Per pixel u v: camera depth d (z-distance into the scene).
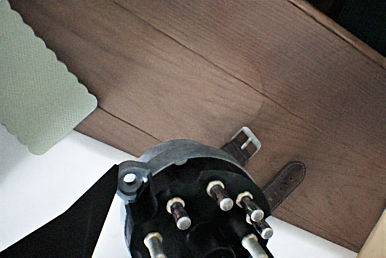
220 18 0.272
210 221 0.121
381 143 0.310
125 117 0.256
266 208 0.125
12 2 0.237
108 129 0.253
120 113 0.255
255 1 0.279
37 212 0.242
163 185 0.113
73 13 0.246
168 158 0.124
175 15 0.264
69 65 0.246
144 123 0.259
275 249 0.286
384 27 1.035
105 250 0.253
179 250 0.121
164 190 0.113
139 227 0.114
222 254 0.110
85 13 0.248
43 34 0.242
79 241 0.084
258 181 0.282
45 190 0.243
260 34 0.281
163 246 0.119
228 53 0.274
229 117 0.275
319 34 0.293
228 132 0.275
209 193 0.116
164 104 0.263
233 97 0.276
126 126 0.256
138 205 0.123
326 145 0.296
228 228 0.124
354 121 0.303
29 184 0.241
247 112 0.279
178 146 0.131
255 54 0.280
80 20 0.248
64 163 0.246
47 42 0.242
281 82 0.286
